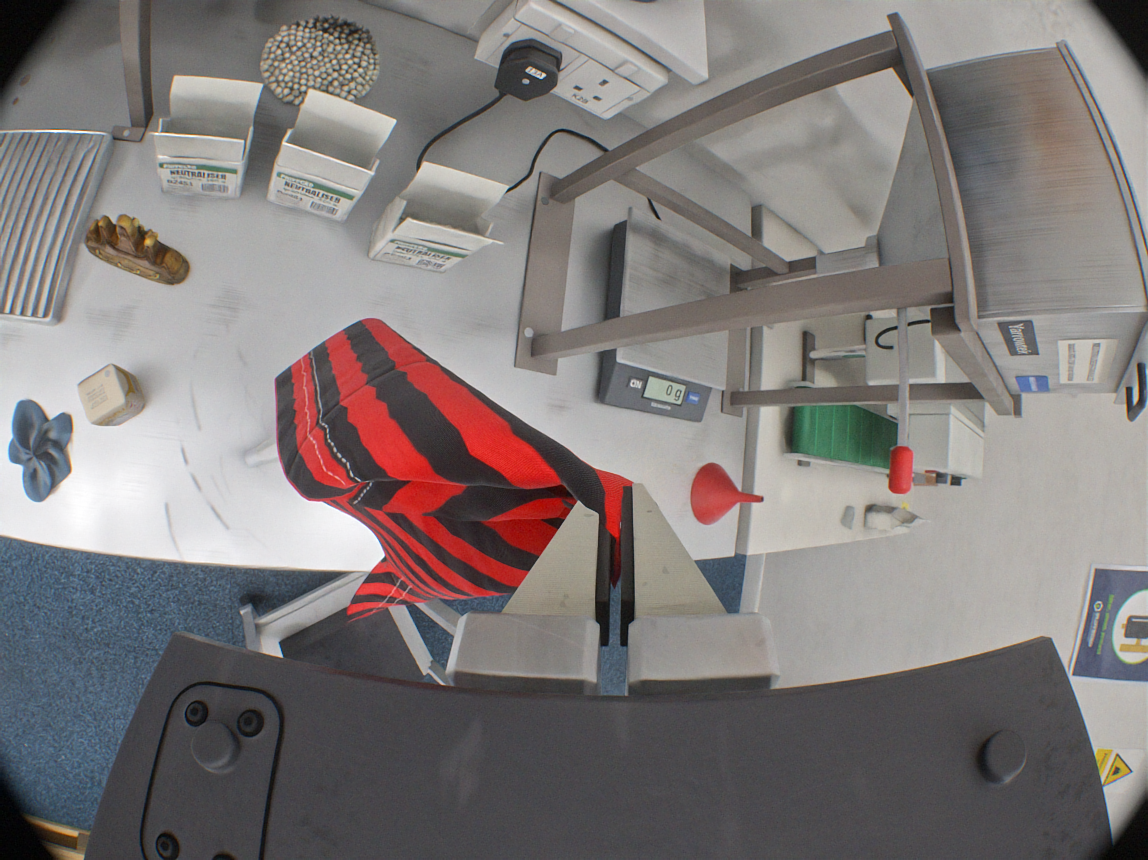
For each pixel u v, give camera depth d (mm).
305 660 972
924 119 263
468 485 108
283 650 974
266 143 430
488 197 461
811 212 967
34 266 276
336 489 132
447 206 476
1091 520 1187
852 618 1968
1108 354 264
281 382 204
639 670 59
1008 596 1429
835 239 1063
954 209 253
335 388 155
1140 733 745
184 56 344
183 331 398
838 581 2054
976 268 288
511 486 103
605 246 712
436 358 568
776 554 2332
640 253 678
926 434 892
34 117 229
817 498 1093
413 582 209
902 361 549
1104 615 1062
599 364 708
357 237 505
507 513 110
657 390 732
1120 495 1092
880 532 1367
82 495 331
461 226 532
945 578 1664
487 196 459
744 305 391
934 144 259
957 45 395
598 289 705
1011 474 1494
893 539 1878
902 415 545
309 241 473
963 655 1530
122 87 303
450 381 131
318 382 172
